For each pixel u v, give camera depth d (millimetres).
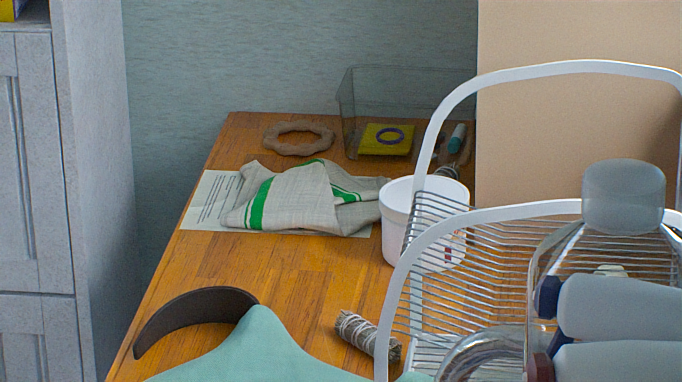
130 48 2668
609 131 2226
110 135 2551
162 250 2814
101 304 2549
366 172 2505
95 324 2523
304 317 2180
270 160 2544
